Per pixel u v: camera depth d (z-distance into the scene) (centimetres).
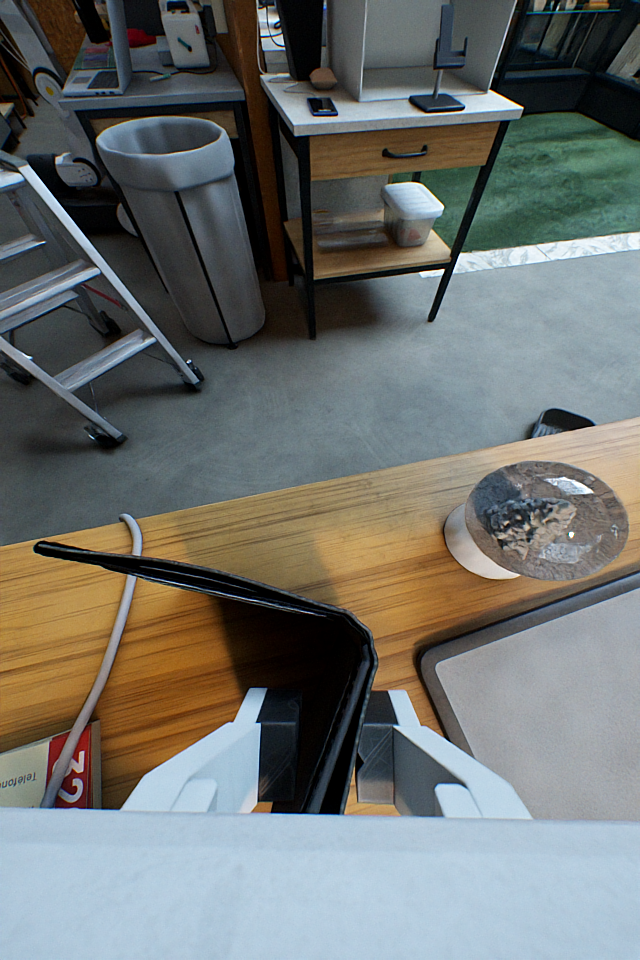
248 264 132.7
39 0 328.7
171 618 17.7
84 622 17.6
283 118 94.4
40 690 16.1
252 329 155.2
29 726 15.4
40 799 13.6
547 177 254.8
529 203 231.2
